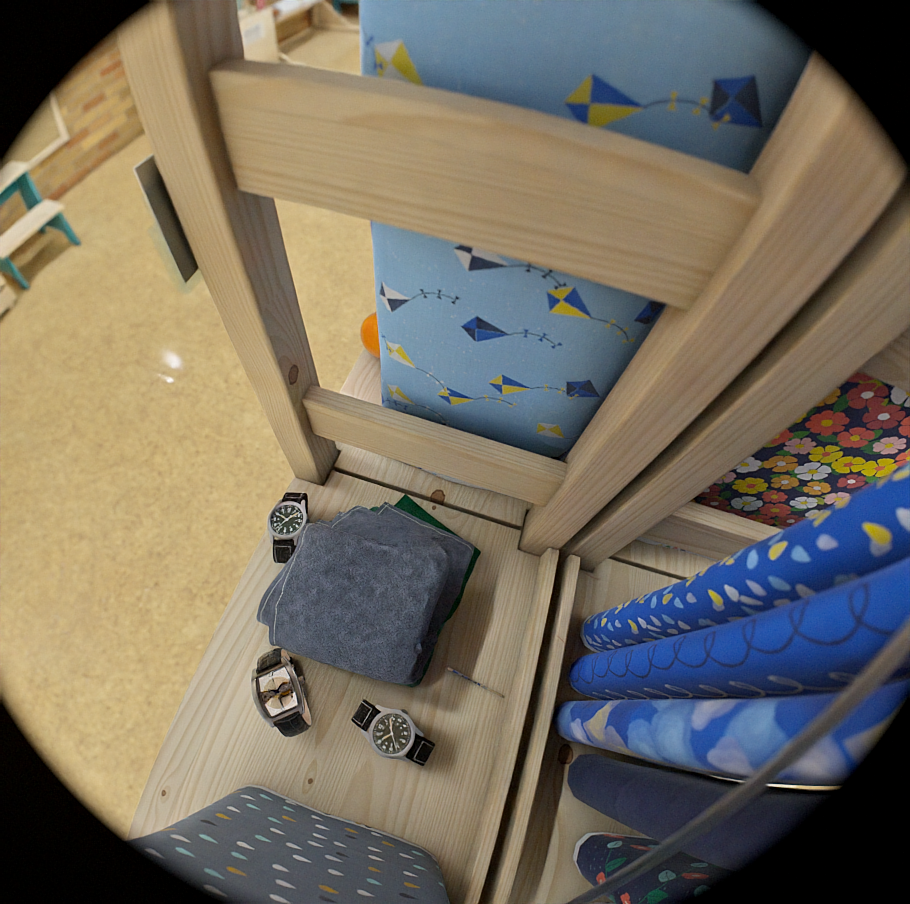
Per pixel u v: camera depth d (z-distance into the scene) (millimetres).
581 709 349
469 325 306
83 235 2142
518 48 167
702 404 232
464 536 490
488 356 326
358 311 2017
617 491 330
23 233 1794
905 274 141
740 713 179
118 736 1123
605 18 150
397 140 178
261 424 1682
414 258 273
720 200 159
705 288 191
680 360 213
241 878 183
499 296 278
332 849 271
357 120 175
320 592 387
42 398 1641
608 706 309
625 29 151
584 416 363
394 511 477
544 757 390
